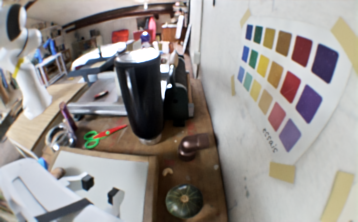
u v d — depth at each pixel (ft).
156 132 1.061
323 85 0.202
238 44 0.754
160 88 0.885
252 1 0.477
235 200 0.696
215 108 1.370
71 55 12.297
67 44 11.071
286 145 0.357
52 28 7.858
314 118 0.241
